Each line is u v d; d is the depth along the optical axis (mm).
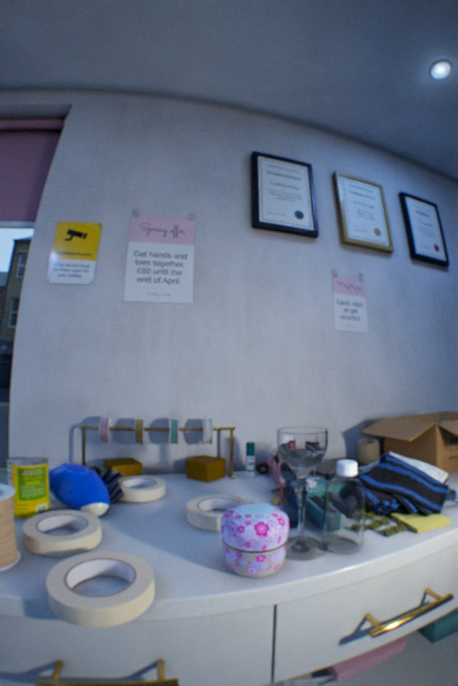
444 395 1138
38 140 971
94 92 960
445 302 1229
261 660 298
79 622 210
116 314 858
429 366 1138
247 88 1018
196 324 917
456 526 395
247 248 1005
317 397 980
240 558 326
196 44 821
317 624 326
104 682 218
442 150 1245
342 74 924
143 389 844
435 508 448
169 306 904
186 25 746
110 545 384
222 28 763
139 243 910
